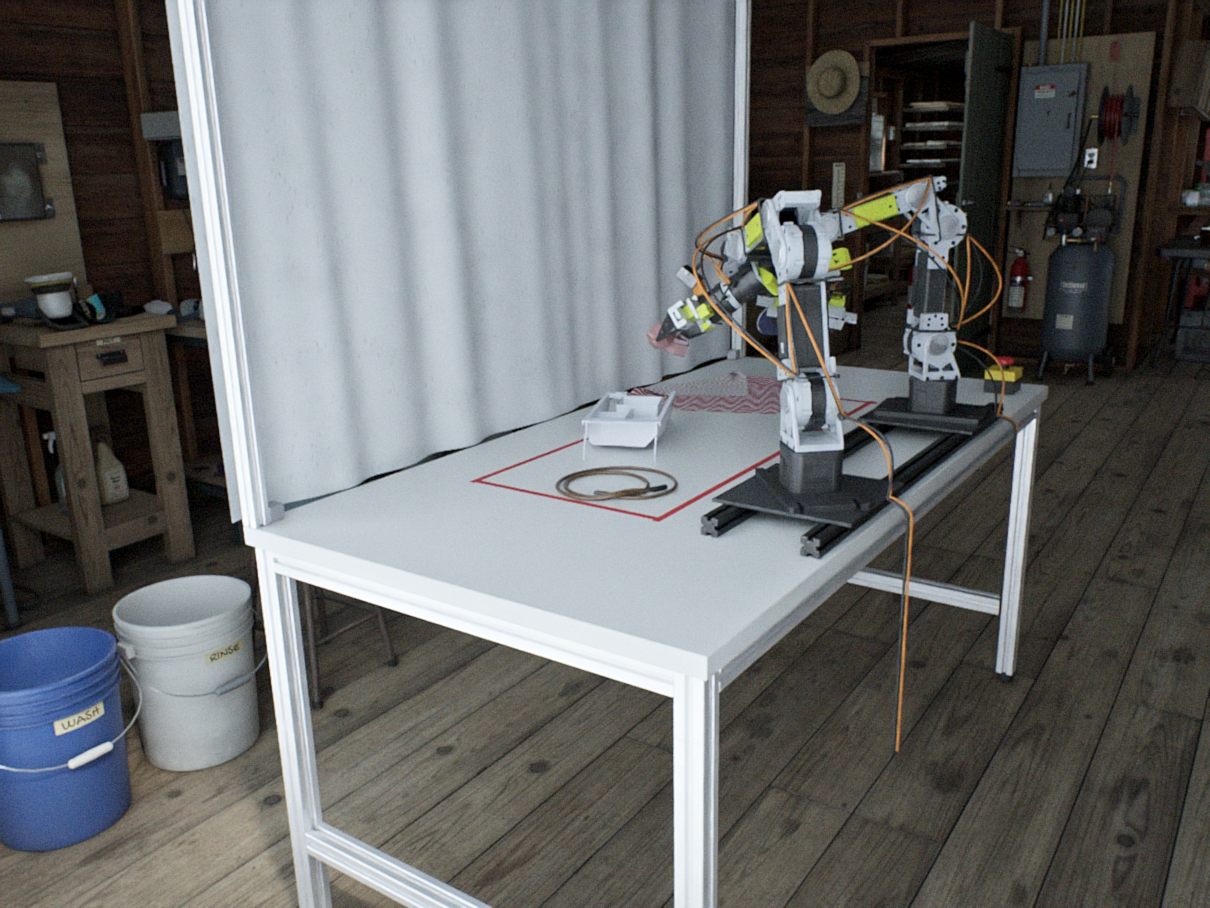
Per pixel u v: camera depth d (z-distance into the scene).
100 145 3.768
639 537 1.555
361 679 2.769
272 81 1.597
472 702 2.638
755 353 7.226
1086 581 3.284
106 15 3.721
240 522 3.768
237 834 2.137
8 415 3.487
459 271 1.988
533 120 2.107
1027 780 2.256
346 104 1.721
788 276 1.588
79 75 3.672
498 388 2.157
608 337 2.447
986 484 4.266
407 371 1.921
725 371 2.747
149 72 3.885
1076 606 3.119
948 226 1.964
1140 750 2.358
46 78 3.580
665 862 2.020
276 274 1.657
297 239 1.675
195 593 2.531
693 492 1.758
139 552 3.731
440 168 1.912
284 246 1.658
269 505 1.657
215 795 2.271
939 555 3.525
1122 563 3.419
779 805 2.189
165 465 3.526
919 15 6.573
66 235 3.609
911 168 11.005
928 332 2.019
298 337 1.706
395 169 1.837
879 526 1.608
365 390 1.852
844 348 7.184
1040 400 2.438
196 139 1.483
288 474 1.745
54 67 3.597
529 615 1.324
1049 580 3.299
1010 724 2.484
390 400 1.896
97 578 3.376
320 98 1.681
